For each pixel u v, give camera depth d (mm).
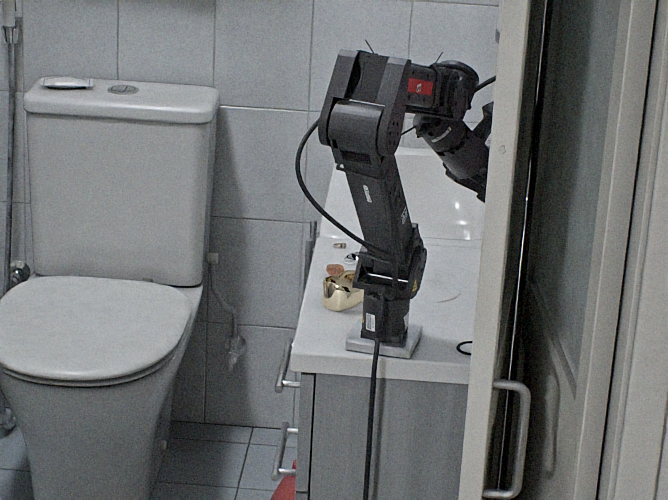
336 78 1999
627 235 1528
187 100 3398
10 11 3440
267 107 3539
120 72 3535
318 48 3486
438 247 2575
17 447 3664
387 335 2200
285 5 3458
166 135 3382
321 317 2303
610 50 1572
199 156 3399
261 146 3571
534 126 1924
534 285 1917
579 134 1706
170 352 3166
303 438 2244
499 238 1547
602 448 1622
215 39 3495
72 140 3401
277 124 3551
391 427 2227
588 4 1682
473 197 3010
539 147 1890
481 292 1568
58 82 3422
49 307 3259
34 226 3487
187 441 3730
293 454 3698
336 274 2433
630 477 1542
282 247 3649
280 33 3480
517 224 1924
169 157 3399
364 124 1969
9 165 3557
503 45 1483
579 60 1719
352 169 2036
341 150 2006
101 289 3354
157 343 3138
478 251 2567
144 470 3338
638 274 1478
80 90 3428
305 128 3549
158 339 3154
